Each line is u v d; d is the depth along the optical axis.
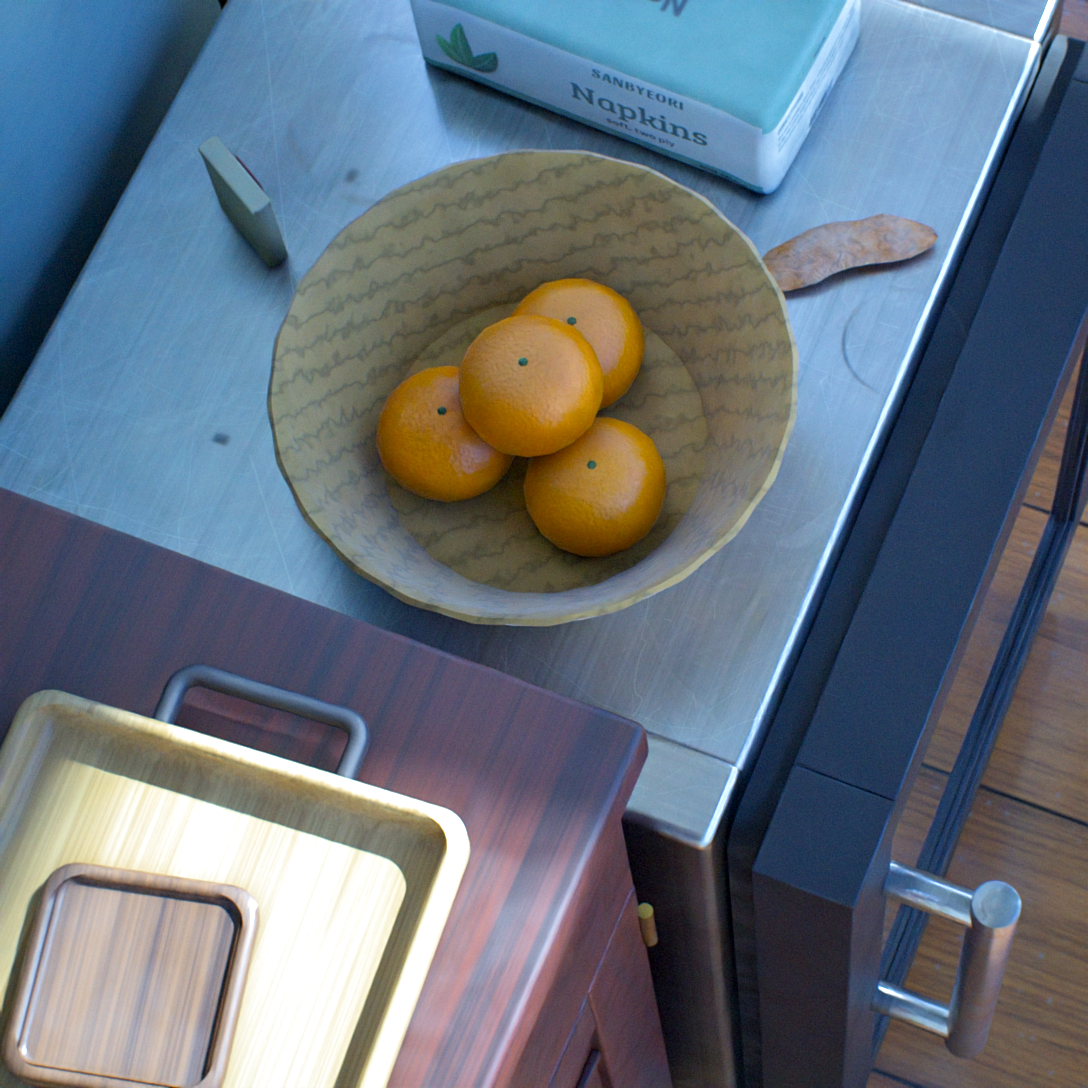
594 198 1.216
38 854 0.976
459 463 1.178
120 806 0.981
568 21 1.245
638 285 1.232
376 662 1.001
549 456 1.174
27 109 1.274
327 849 0.968
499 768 0.981
